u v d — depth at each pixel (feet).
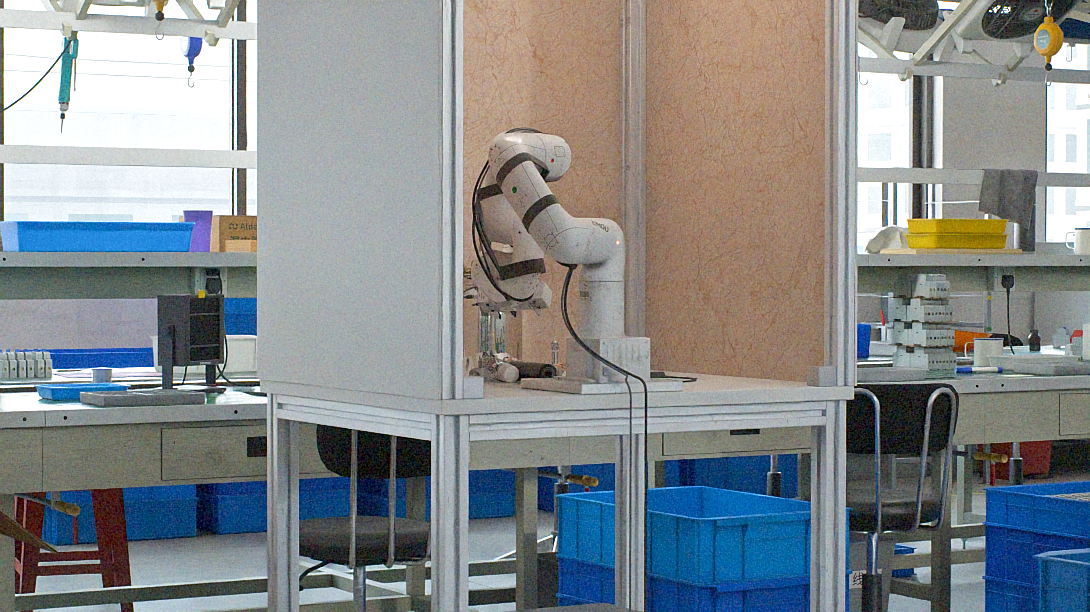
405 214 12.645
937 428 18.086
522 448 18.222
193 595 21.084
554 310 15.494
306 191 13.747
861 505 18.140
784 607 16.512
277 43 14.090
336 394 13.462
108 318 30.419
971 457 21.115
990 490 19.776
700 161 15.131
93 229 18.247
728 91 14.851
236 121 31.582
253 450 17.138
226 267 19.277
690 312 15.247
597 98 15.635
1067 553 8.640
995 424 20.681
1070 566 8.446
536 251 13.672
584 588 17.404
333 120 13.418
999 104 38.080
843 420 13.770
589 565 17.341
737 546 16.289
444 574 12.413
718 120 14.950
